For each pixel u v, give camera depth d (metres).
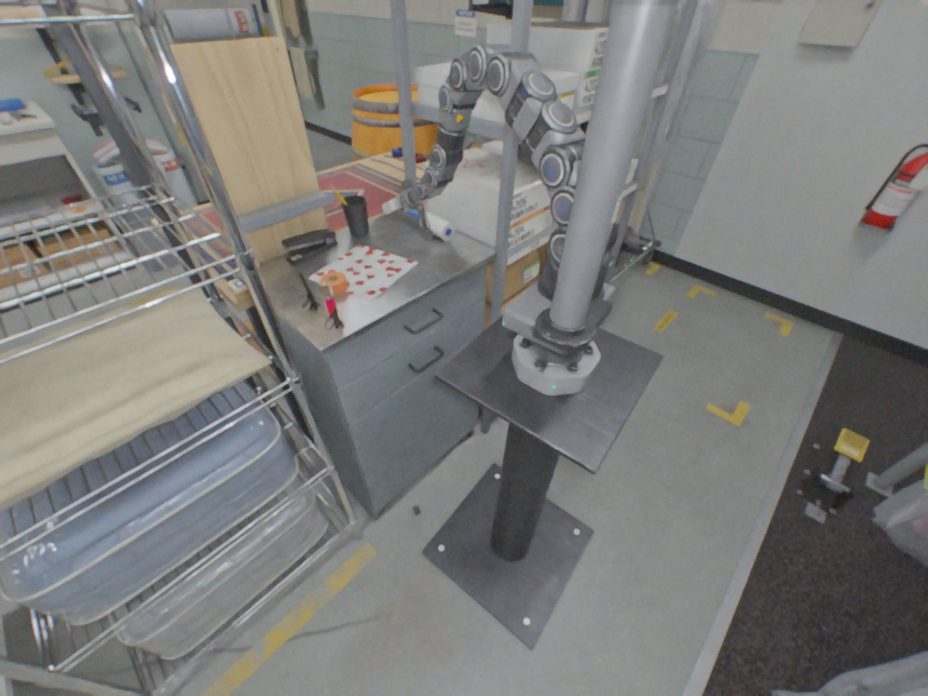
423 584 1.323
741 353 2.153
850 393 1.950
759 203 2.250
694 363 2.094
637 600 1.293
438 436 1.468
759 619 1.257
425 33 3.256
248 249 0.637
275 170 0.976
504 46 0.599
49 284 2.417
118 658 1.174
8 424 0.619
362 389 1.013
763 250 2.346
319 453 1.120
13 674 0.698
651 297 2.526
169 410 0.704
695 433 1.771
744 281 2.498
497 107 0.974
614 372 0.782
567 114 0.550
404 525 1.465
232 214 0.593
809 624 1.248
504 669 1.162
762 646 1.206
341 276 0.963
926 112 1.691
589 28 1.048
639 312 2.412
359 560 1.375
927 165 1.684
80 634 1.216
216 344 0.782
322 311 0.913
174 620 0.954
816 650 1.200
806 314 2.348
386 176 1.843
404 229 1.213
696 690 1.128
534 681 1.142
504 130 0.935
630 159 0.415
